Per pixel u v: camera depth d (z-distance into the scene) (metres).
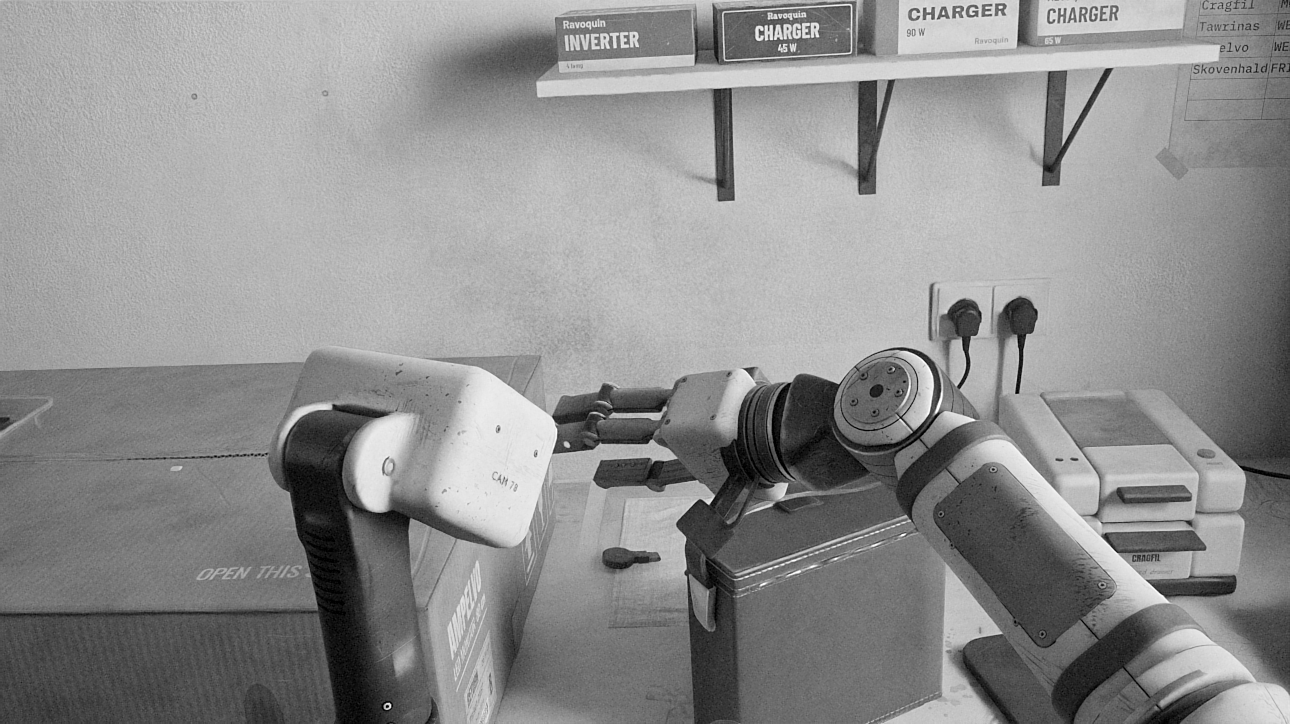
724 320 1.542
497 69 1.444
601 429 0.769
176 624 0.912
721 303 1.534
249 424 1.257
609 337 1.558
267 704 0.935
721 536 0.705
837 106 1.439
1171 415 1.333
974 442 0.606
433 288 1.546
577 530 1.468
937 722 1.075
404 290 1.549
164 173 1.510
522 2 1.415
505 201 1.501
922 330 1.533
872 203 1.479
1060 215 1.472
